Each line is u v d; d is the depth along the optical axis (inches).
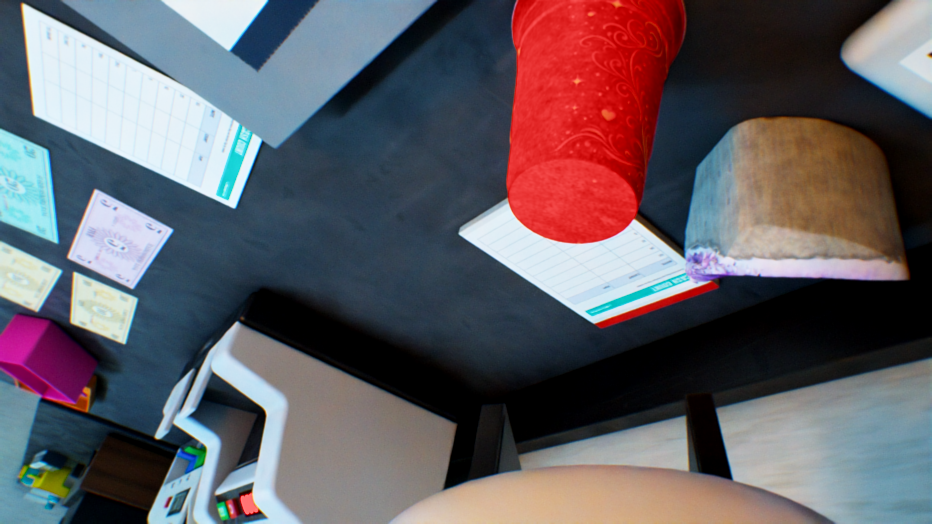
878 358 14.37
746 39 11.34
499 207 16.33
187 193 19.22
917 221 13.94
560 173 8.94
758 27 11.11
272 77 12.58
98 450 46.68
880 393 14.60
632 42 9.83
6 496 82.41
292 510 20.71
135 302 26.67
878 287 14.84
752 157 12.14
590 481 3.03
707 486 2.97
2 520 81.32
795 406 16.20
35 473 66.65
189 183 18.63
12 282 27.78
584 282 18.12
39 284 27.32
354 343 24.25
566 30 9.99
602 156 8.73
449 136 14.92
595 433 21.47
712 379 17.64
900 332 13.94
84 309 28.55
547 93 9.44
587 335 20.98
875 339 14.32
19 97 17.17
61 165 19.45
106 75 15.61
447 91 13.82
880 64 10.44
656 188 14.84
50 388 33.58
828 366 15.08
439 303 21.35
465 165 15.60
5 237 24.39
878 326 14.41
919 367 14.17
